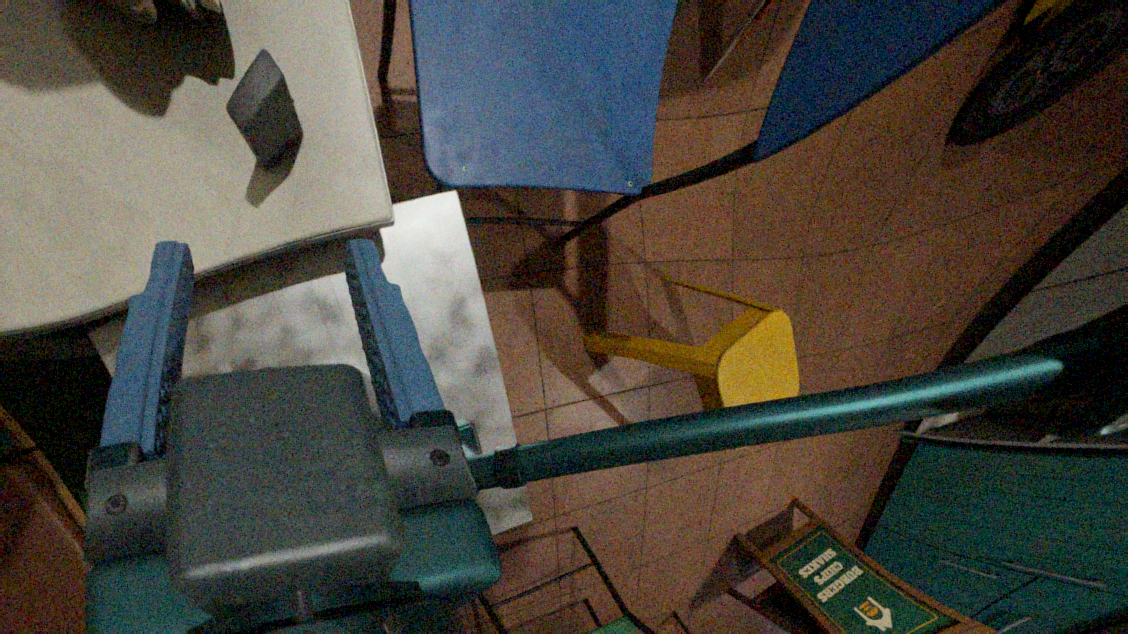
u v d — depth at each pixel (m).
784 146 0.327
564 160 0.465
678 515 1.515
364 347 0.124
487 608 1.200
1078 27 0.874
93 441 0.653
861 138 0.931
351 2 0.583
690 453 0.212
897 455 1.824
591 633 1.013
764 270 1.068
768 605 1.670
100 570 0.052
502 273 0.925
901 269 1.200
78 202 0.189
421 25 0.356
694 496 1.488
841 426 0.169
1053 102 0.916
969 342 1.466
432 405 0.103
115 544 0.055
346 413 0.056
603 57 0.407
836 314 1.228
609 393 1.169
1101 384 0.135
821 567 1.423
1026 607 1.545
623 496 1.387
